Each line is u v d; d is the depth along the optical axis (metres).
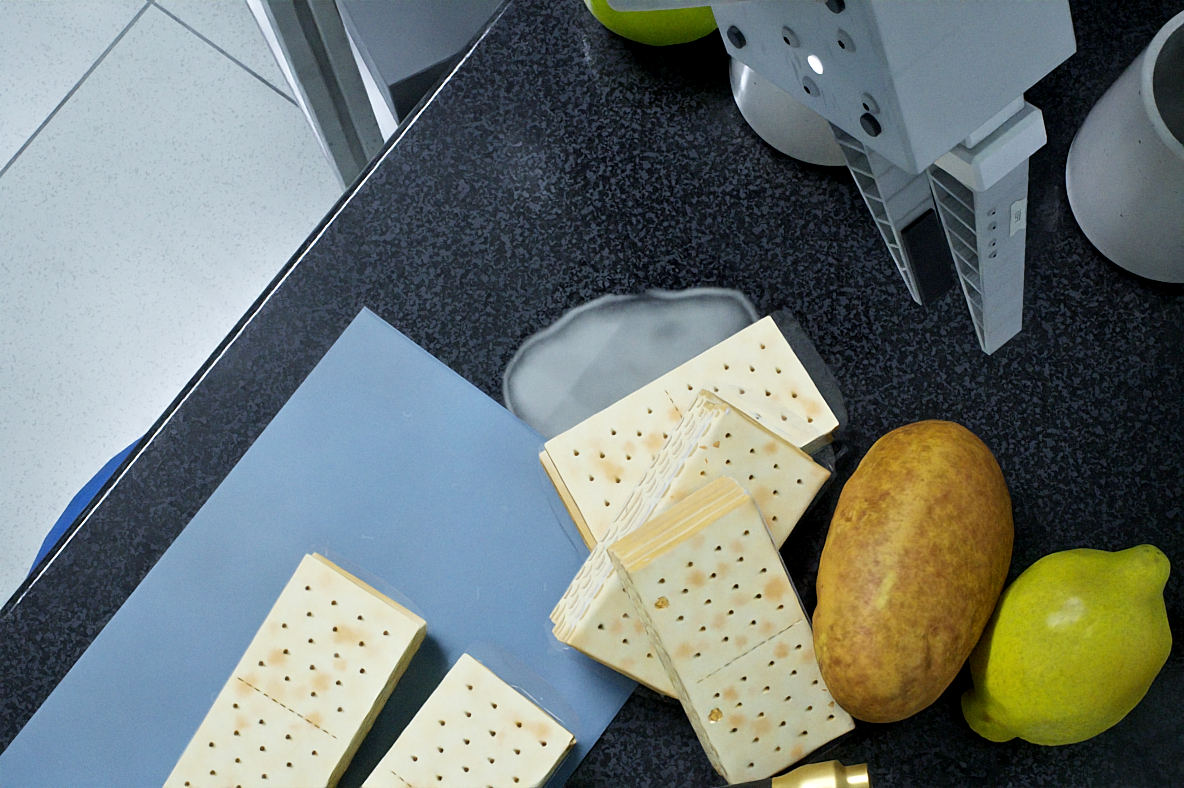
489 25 0.795
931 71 0.426
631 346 0.757
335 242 0.772
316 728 0.694
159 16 1.745
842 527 0.675
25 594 0.739
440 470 0.745
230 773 0.691
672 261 0.766
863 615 0.653
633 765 0.717
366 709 0.695
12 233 1.695
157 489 0.748
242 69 1.729
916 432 0.693
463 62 0.791
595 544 0.717
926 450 0.681
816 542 0.736
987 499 0.678
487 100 0.786
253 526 0.742
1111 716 0.673
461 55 0.792
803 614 0.675
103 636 0.732
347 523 0.741
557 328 0.761
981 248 0.486
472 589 0.733
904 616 0.652
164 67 1.732
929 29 0.418
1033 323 0.756
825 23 0.427
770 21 0.453
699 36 0.756
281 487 0.745
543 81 0.787
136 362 1.662
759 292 0.762
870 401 0.750
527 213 0.773
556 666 0.725
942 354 0.754
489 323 0.762
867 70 0.424
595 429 0.720
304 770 0.690
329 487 0.745
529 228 0.771
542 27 0.794
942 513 0.665
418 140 0.782
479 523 0.740
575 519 0.720
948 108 0.435
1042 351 0.753
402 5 1.466
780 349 0.728
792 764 0.691
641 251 0.768
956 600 0.660
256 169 1.704
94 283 1.681
